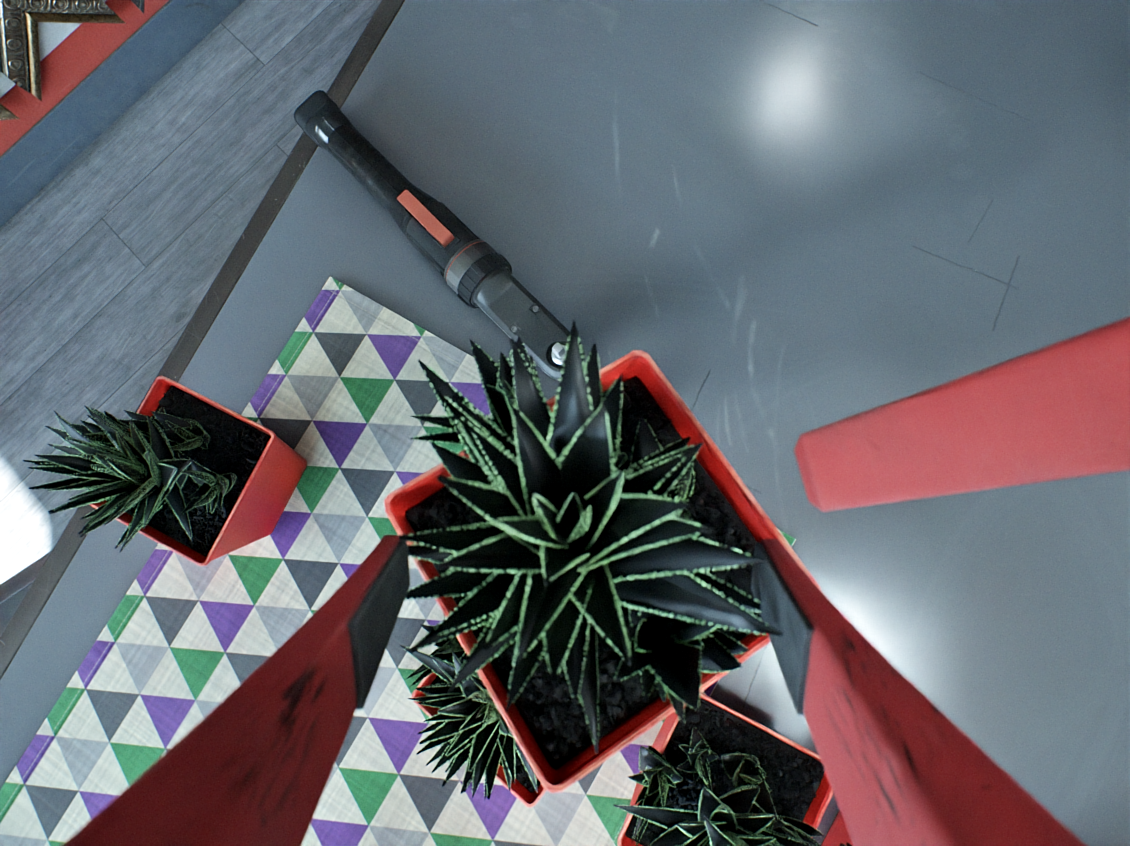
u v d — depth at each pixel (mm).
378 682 440
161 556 469
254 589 458
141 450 370
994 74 471
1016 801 74
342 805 430
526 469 129
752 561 121
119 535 479
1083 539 417
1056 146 458
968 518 425
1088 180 452
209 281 1467
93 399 1449
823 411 445
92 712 456
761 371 453
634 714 174
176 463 366
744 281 464
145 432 392
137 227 1507
